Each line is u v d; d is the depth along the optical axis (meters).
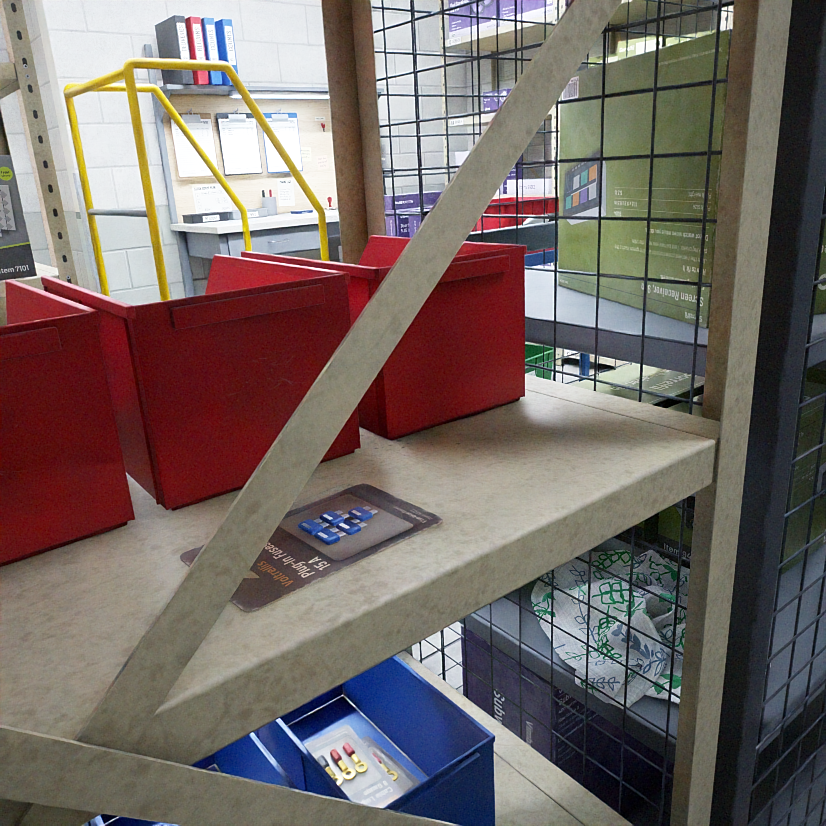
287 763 0.701
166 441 0.422
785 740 1.309
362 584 0.348
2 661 0.306
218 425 0.439
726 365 0.479
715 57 0.529
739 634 0.614
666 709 0.794
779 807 1.177
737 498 0.529
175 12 3.662
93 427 0.395
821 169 0.499
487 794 0.672
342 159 0.781
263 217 3.949
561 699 0.983
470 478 0.457
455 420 0.562
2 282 1.585
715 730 0.597
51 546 0.395
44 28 3.380
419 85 4.656
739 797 0.665
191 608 0.271
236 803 0.299
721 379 0.523
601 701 0.820
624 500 0.440
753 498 0.574
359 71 0.764
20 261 1.620
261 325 0.442
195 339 0.419
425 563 0.363
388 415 0.518
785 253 0.510
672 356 0.642
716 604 0.546
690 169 0.663
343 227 0.801
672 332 0.668
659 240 0.723
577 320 0.740
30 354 0.363
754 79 0.424
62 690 0.287
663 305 0.731
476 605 0.376
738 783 0.656
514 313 0.571
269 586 0.348
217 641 0.311
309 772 0.658
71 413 0.386
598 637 0.912
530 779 0.765
